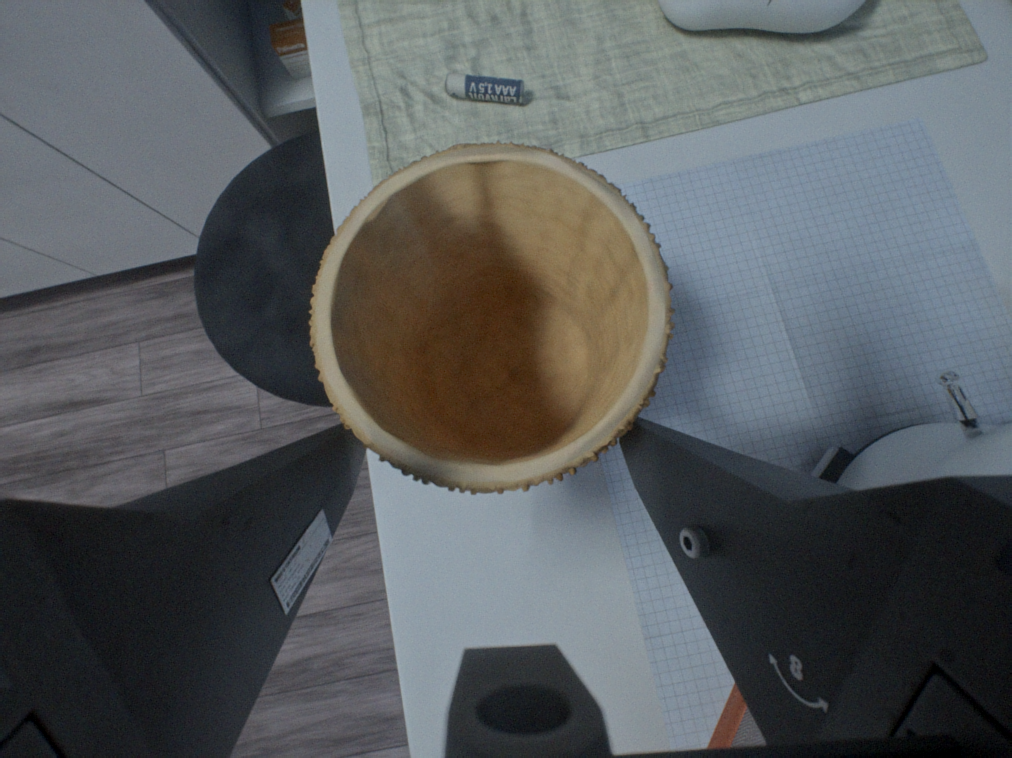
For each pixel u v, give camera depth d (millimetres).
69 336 1025
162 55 523
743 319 191
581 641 172
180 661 53
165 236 860
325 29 232
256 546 67
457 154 96
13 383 1013
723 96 210
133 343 1012
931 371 182
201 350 999
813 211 197
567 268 137
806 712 58
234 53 619
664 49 216
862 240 194
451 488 86
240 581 63
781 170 202
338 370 89
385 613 875
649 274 88
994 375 180
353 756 834
